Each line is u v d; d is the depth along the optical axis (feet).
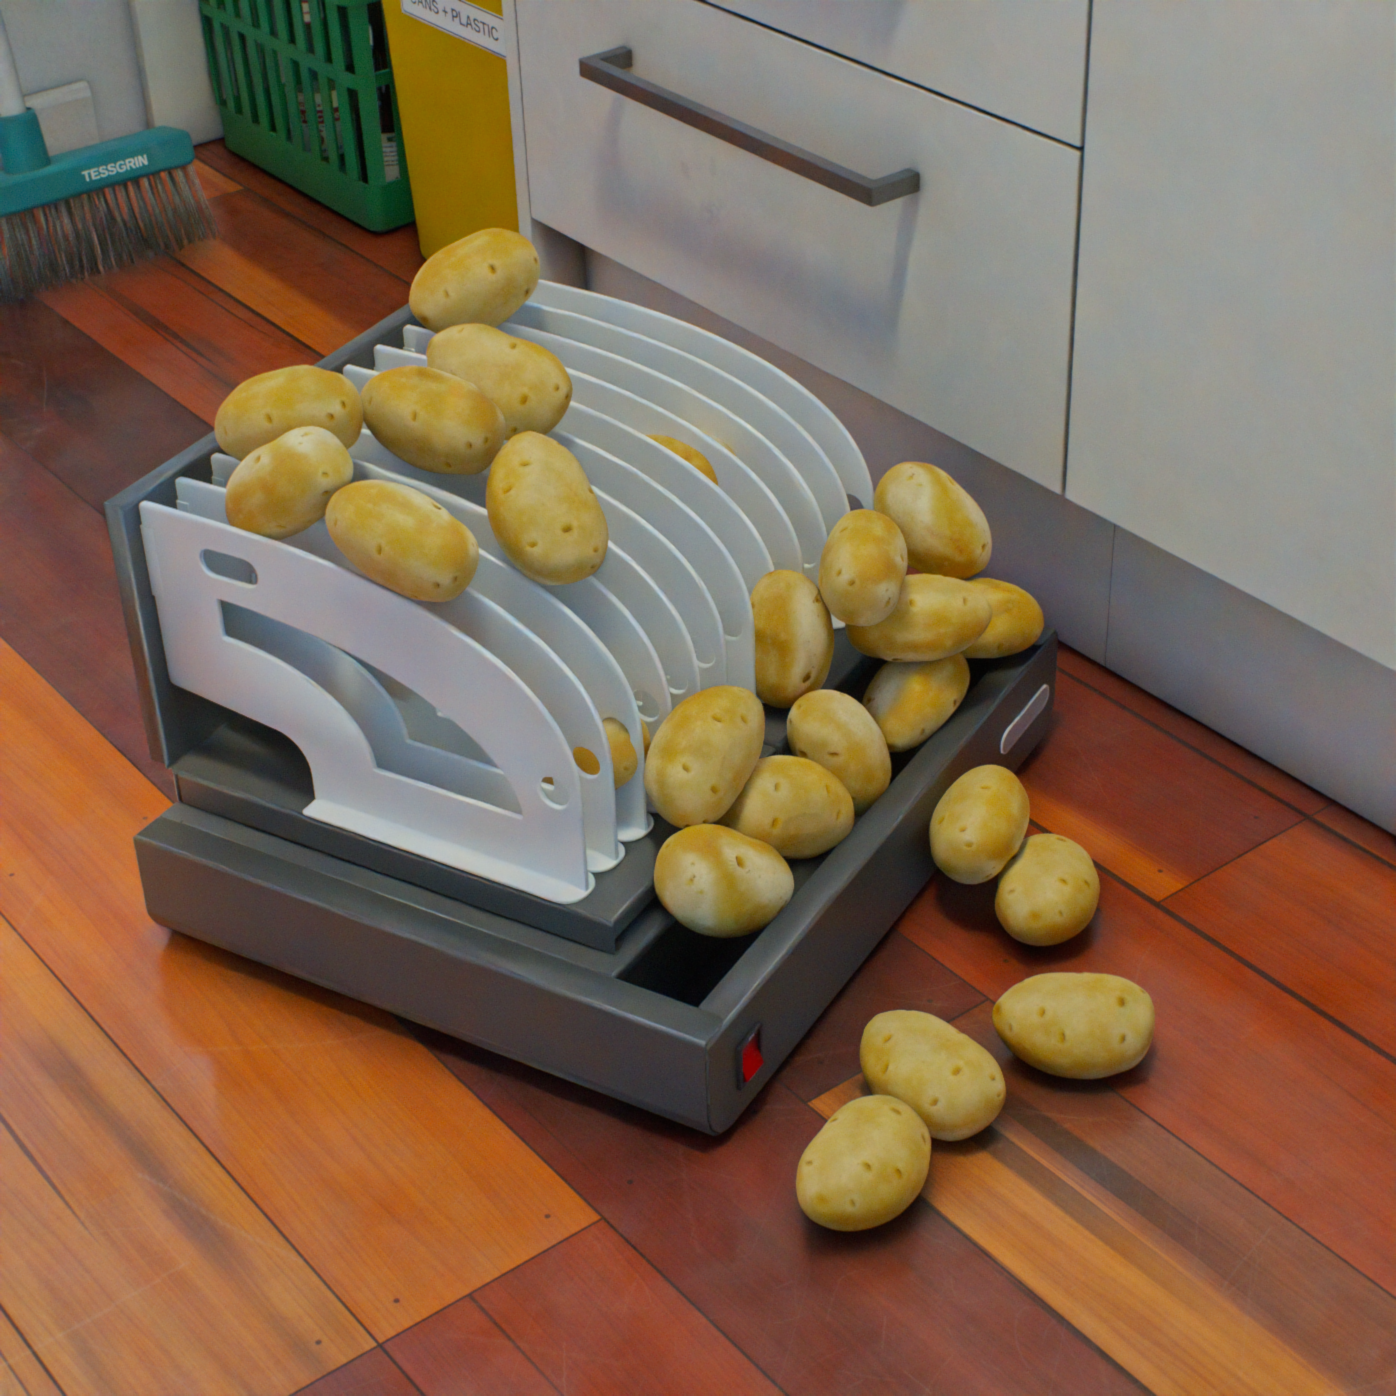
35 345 7.181
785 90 5.510
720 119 5.532
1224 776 5.264
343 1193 4.333
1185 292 4.750
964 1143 4.387
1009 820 4.752
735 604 4.766
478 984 4.461
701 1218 4.257
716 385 5.049
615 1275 4.156
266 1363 4.023
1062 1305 4.071
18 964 4.876
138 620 4.646
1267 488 4.764
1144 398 4.947
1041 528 5.613
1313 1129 4.388
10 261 7.375
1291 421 4.651
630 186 6.142
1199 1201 4.253
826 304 5.674
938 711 4.954
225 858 4.705
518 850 4.491
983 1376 3.955
